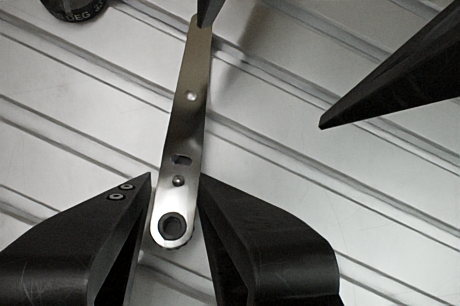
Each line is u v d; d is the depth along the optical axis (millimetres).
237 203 102
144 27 165
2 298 63
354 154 169
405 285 166
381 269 164
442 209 171
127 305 106
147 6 169
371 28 178
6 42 157
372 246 165
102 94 159
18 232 148
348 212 165
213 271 114
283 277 71
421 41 92
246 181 162
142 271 153
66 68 159
